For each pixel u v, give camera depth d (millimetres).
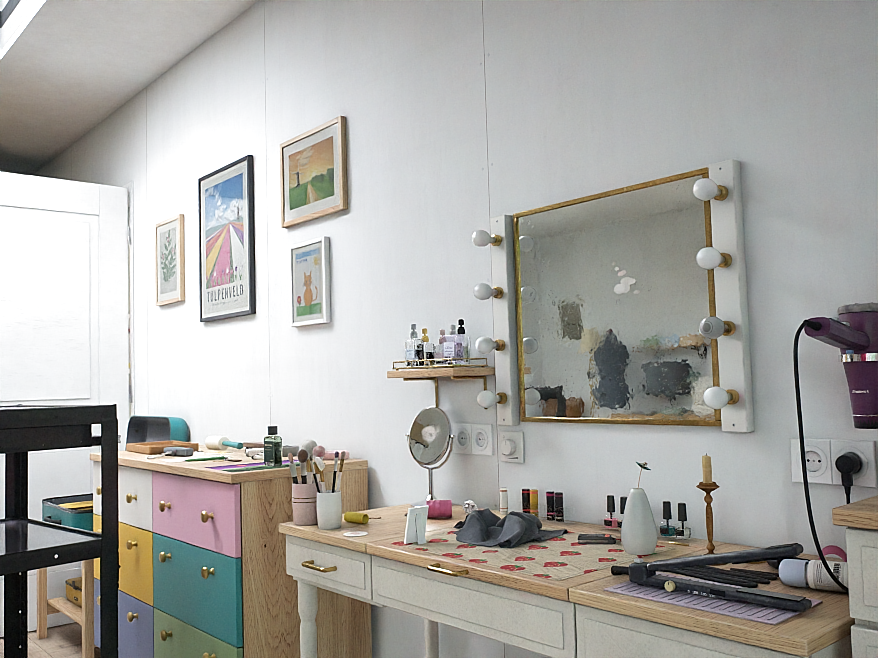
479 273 2211
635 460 1817
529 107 2081
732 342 1612
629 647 1238
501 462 2134
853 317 1355
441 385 2321
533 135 2069
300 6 2950
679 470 1732
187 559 2489
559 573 1414
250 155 3188
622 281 1842
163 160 3881
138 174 4122
